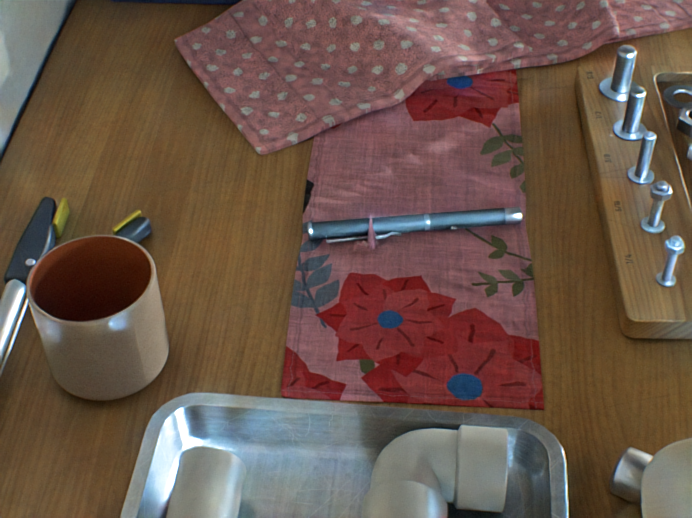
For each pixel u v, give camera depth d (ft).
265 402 2.222
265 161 2.930
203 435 2.260
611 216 2.650
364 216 2.757
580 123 3.028
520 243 2.679
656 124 2.907
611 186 2.730
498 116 3.048
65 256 2.348
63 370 2.283
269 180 2.873
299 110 3.047
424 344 2.452
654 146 2.841
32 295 2.263
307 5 3.288
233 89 3.143
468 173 2.874
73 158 2.951
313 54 3.232
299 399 2.351
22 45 3.123
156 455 2.146
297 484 2.191
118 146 2.986
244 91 3.136
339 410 2.205
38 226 2.669
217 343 2.469
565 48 3.260
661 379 2.375
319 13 3.261
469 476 2.031
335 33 3.230
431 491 1.998
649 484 1.889
